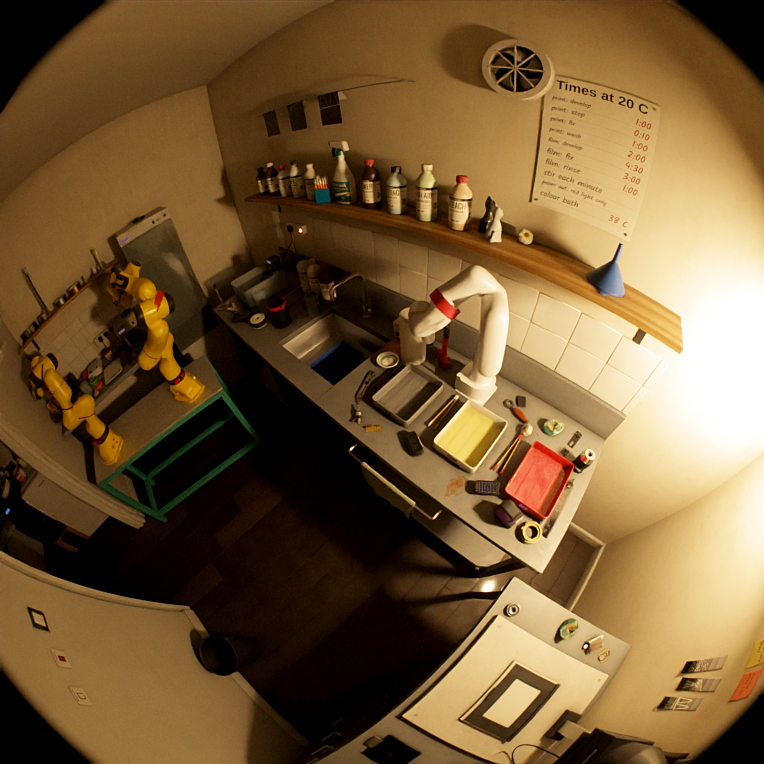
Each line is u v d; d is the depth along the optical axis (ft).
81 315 4.346
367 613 4.435
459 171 2.518
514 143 1.944
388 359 4.258
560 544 4.931
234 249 7.042
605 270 1.918
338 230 4.404
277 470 6.380
